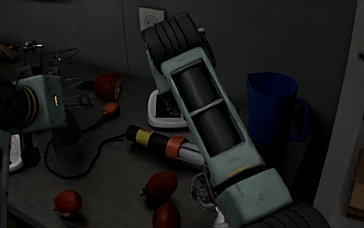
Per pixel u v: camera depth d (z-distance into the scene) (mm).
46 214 823
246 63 1069
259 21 983
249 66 1070
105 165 950
